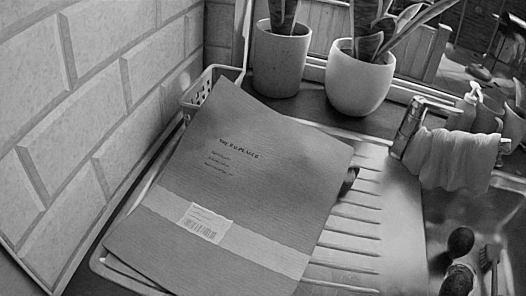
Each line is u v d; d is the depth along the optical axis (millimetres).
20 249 269
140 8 419
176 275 407
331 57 709
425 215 719
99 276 383
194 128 544
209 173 528
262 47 714
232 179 520
